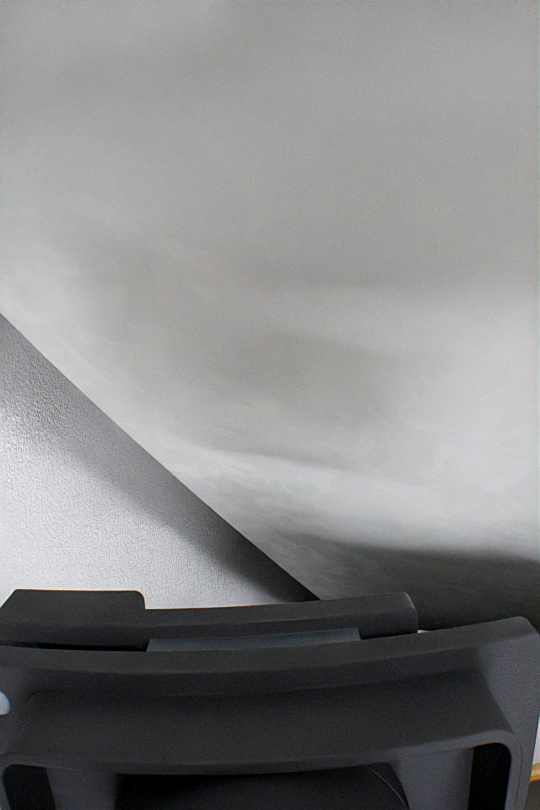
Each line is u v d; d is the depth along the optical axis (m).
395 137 0.116
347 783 0.085
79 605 0.123
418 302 0.157
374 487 0.274
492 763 0.092
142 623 0.116
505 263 0.136
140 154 0.137
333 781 0.084
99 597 0.127
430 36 0.095
